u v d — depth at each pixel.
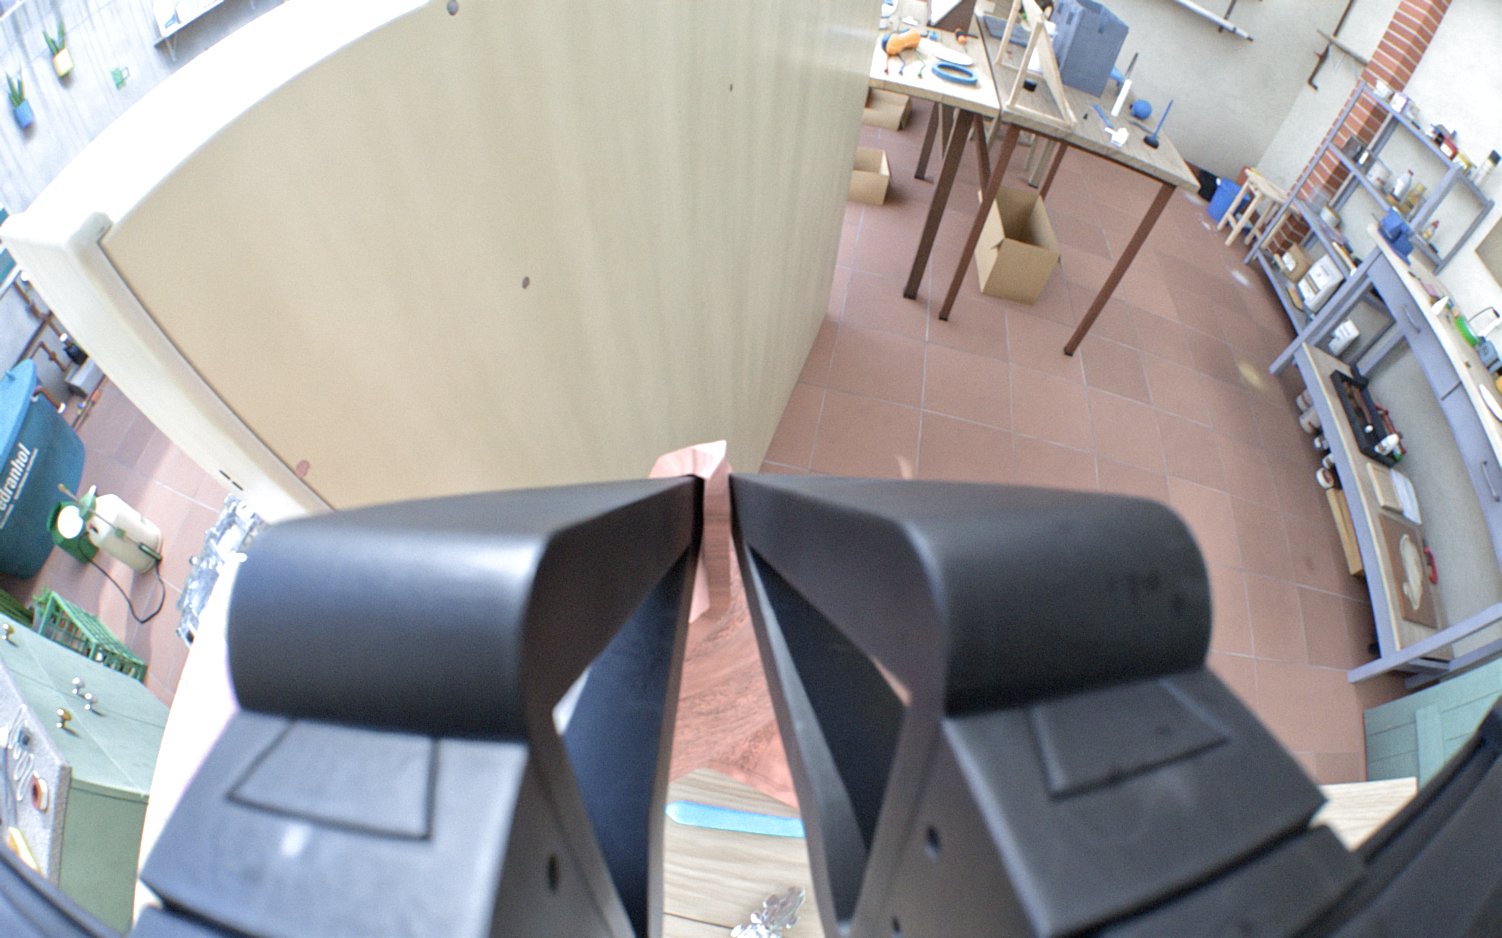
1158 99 2.617
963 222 2.224
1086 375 1.850
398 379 0.241
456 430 0.303
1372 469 1.503
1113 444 1.710
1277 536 1.616
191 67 0.179
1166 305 2.156
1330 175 1.928
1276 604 1.484
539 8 0.213
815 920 0.355
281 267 0.151
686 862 0.368
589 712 0.059
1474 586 1.156
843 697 0.064
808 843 0.058
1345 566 1.594
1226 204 2.618
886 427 1.638
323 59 0.122
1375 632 1.429
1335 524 1.686
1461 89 0.906
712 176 0.537
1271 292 2.452
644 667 0.065
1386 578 1.293
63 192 0.100
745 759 0.404
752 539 0.078
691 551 0.085
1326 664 1.391
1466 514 1.242
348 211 0.172
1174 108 2.625
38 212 0.074
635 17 0.292
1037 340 1.903
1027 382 1.794
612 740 0.057
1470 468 0.965
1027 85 1.268
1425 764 0.948
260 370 0.157
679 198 0.485
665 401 0.651
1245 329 2.196
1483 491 0.900
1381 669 1.224
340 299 0.187
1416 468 1.545
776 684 0.069
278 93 0.113
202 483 1.305
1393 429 1.660
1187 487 1.665
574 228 0.347
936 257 2.070
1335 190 1.983
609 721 0.059
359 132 0.158
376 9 0.152
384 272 0.207
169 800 0.291
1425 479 1.488
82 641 0.912
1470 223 1.106
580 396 0.446
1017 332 1.910
